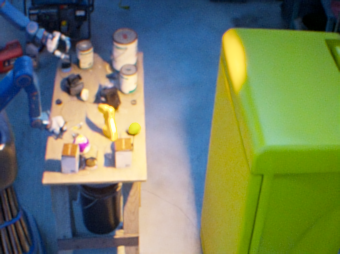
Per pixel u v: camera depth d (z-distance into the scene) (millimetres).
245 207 2749
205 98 4810
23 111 4451
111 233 3879
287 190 2741
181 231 3973
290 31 3102
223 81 3064
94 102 3446
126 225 3478
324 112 2732
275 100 2723
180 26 5389
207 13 5582
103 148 3232
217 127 3258
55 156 3150
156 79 4875
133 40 3525
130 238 3513
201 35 5342
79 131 3286
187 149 4433
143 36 5222
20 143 4244
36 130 4345
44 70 4777
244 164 2714
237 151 2833
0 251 3276
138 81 3611
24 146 4231
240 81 2798
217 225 3373
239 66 2852
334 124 2693
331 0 4301
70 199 3542
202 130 4578
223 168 3153
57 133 2929
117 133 3316
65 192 3276
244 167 2716
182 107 4706
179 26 5387
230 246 3072
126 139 3131
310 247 3070
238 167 2828
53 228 3834
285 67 2893
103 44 5082
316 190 2781
